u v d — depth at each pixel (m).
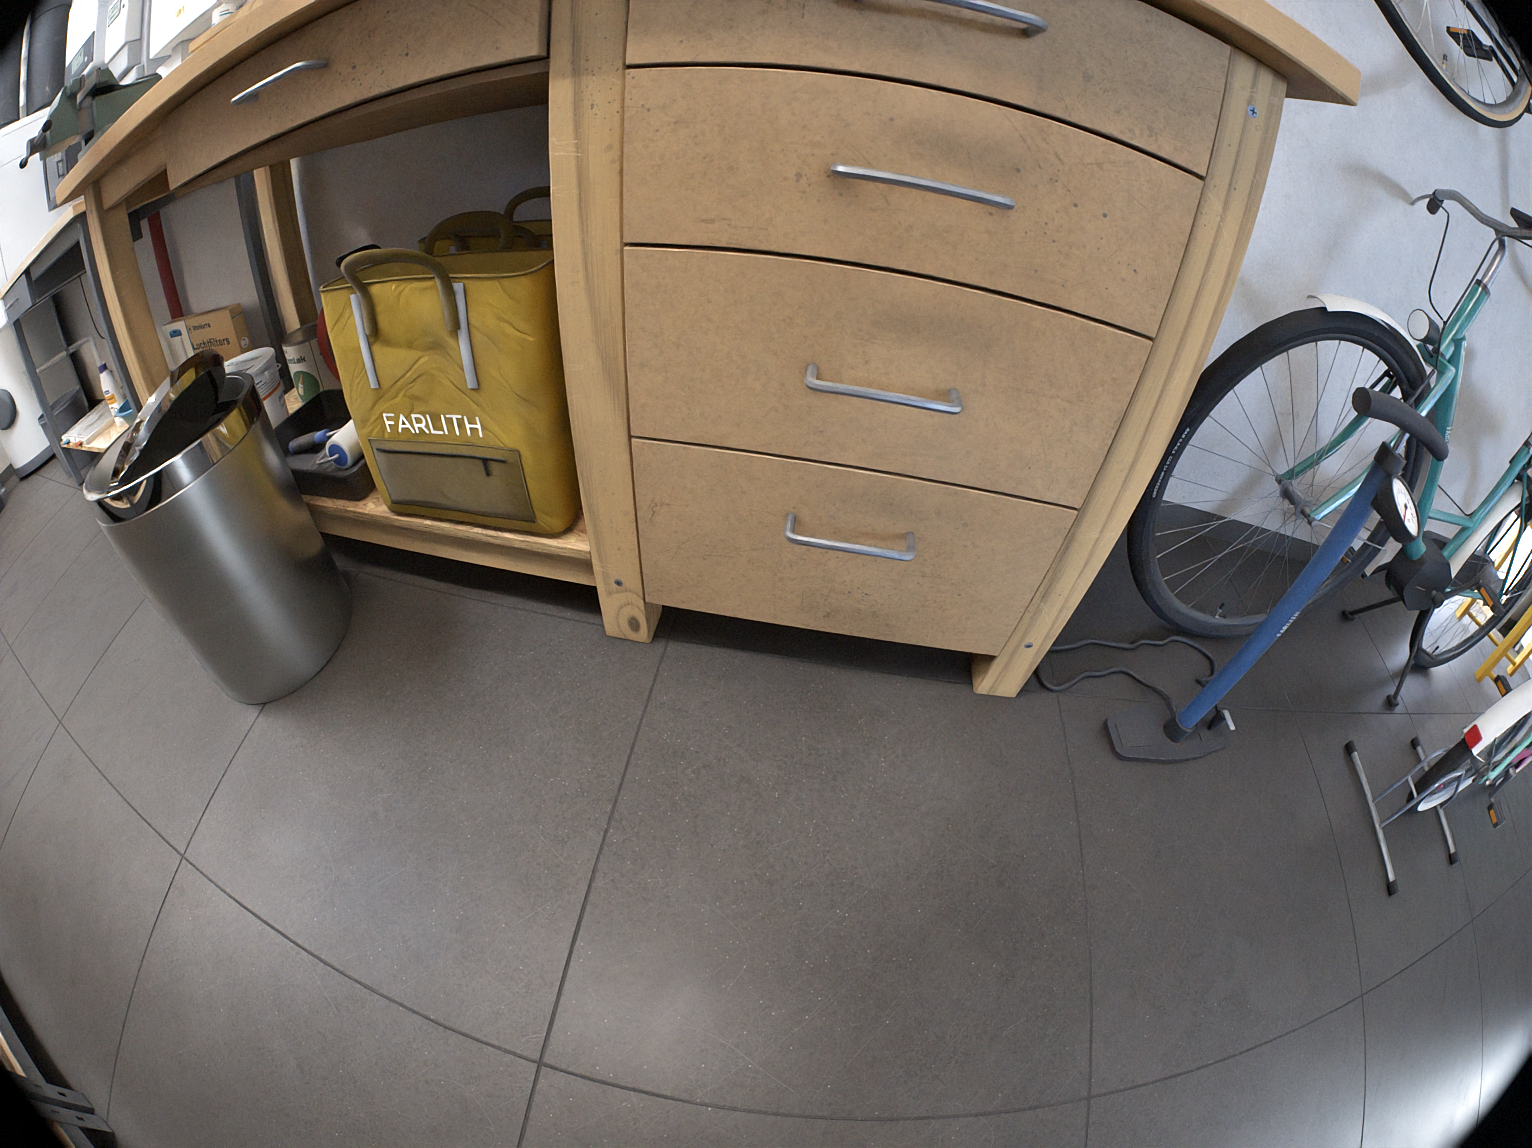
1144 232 0.334
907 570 0.625
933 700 0.772
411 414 0.586
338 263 0.771
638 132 0.351
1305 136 0.483
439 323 0.506
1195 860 0.566
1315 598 0.770
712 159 0.364
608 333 0.491
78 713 0.484
